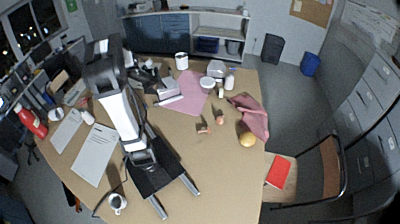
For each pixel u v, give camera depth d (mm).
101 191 382
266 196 579
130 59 425
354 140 586
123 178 435
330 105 1543
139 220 325
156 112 669
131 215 334
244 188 405
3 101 645
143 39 2386
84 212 722
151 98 738
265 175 672
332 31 1409
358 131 550
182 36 2158
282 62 2414
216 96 733
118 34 259
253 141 511
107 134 572
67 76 1118
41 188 705
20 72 922
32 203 481
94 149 512
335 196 258
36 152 1033
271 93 1787
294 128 1354
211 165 480
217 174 453
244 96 725
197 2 2140
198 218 341
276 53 2122
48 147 473
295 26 1831
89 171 431
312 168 967
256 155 492
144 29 2215
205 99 717
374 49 500
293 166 674
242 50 2234
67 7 1740
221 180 436
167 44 2350
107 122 625
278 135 1319
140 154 359
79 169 427
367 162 338
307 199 755
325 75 1752
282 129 1366
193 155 512
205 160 496
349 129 681
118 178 432
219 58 2353
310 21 1608
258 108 643
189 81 824
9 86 719
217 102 703
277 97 1727
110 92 249
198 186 425
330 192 305
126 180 399
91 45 239
